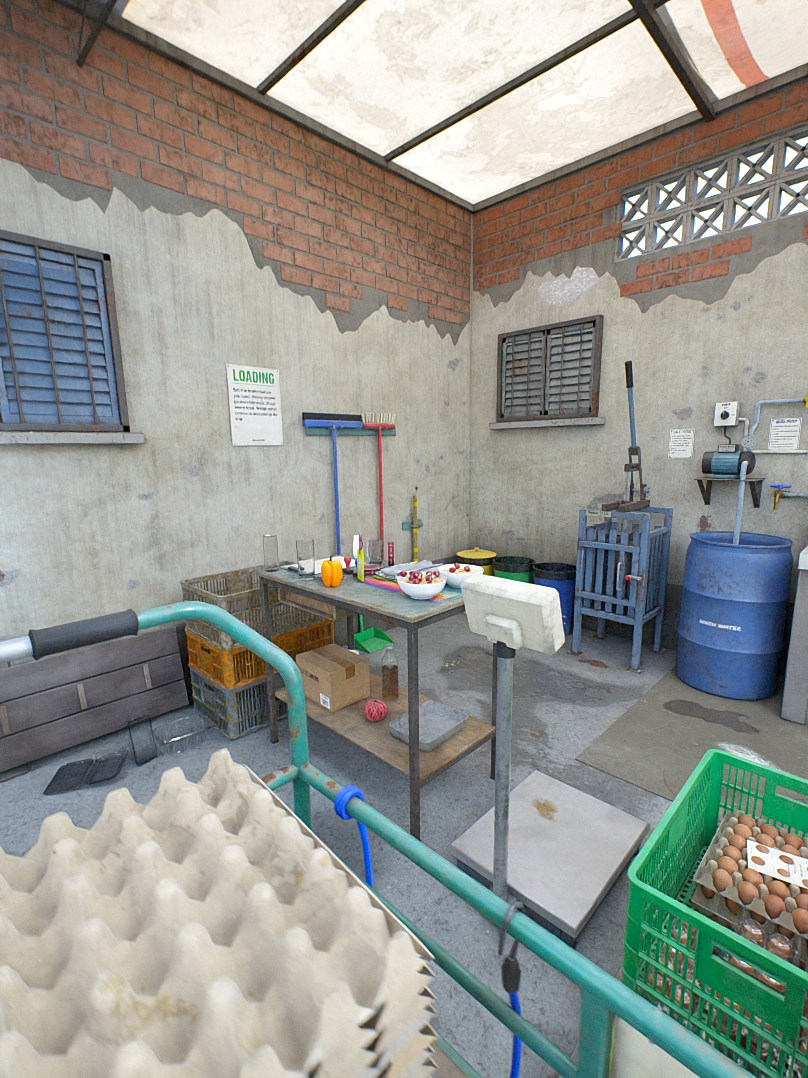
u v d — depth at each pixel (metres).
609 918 1.396
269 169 2.610
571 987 1.220
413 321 3.459
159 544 2.448
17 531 2.048
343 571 2.063
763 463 2.743
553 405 3.515
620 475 3.280
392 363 3.371
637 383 3.128
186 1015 0.324
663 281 2.946
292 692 0.702
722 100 2.616
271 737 2.260
